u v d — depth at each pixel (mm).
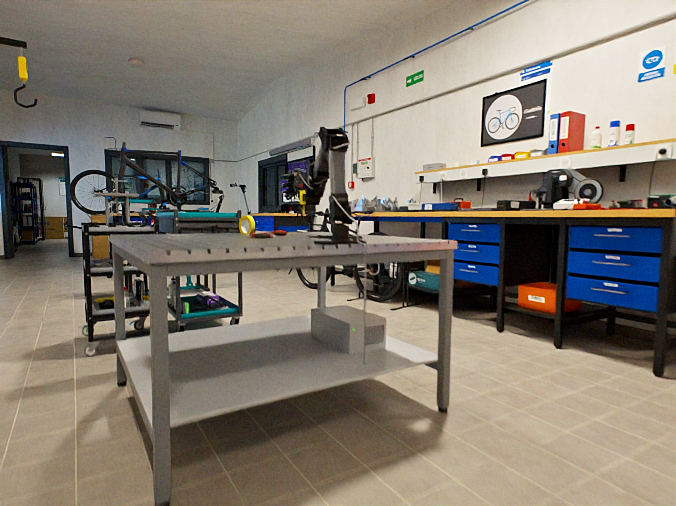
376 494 1318
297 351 1950
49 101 8224
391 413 1853
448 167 4498
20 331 3135
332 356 1884
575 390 2131
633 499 1322
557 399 2022
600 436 1690
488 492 1336
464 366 2446
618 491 1358
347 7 4690
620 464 1504
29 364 2450
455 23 4352
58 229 14668
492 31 3983
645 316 3016
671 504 1306
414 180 4950
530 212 2878
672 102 2842
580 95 3330
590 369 2429
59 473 1427
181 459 1500
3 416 1828
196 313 2935
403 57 5033
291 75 7394
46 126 8228
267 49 6172
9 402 1961
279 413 1845
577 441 1649
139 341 2096
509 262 3220
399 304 4158
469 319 3573
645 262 2372
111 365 2429
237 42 5943
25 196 11855
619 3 3089
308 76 7021
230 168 10115
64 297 4411
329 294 4662
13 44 2823
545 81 3550
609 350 2784
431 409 1896
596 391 2124
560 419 1823
